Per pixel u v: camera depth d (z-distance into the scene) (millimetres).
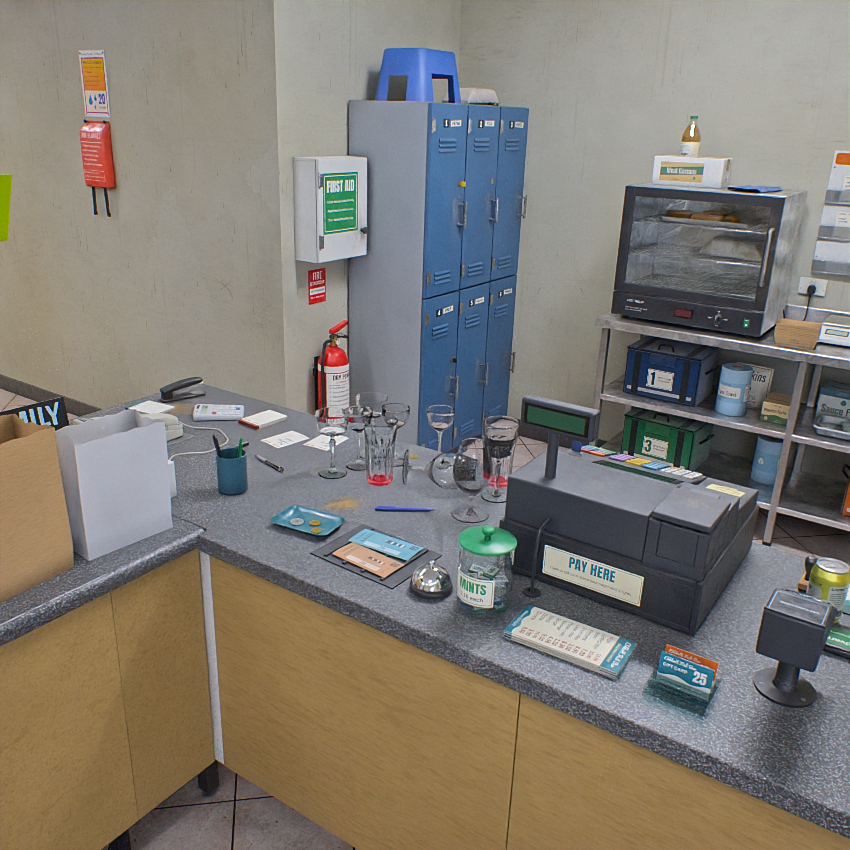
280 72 3363
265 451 2219
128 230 4157
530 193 4360
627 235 3618
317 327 3919
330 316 3980
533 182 4333
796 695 1320
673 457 3852
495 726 1469
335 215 3624
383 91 3687
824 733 1249
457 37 4322
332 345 3876
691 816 1283
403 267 3803
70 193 4343
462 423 4348
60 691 1606
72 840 1719
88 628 1627
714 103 3727
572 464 1677
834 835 1155
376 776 1703
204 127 3655
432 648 1462
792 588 1641
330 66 3593
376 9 3754
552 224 4338
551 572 1608
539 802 1460
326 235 3605
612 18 3875
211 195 3750
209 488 1992
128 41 3776
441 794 1603
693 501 1501
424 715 1567
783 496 3661
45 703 1583
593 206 4184
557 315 4470
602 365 3838
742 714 1284
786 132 3595
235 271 3800
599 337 4367
